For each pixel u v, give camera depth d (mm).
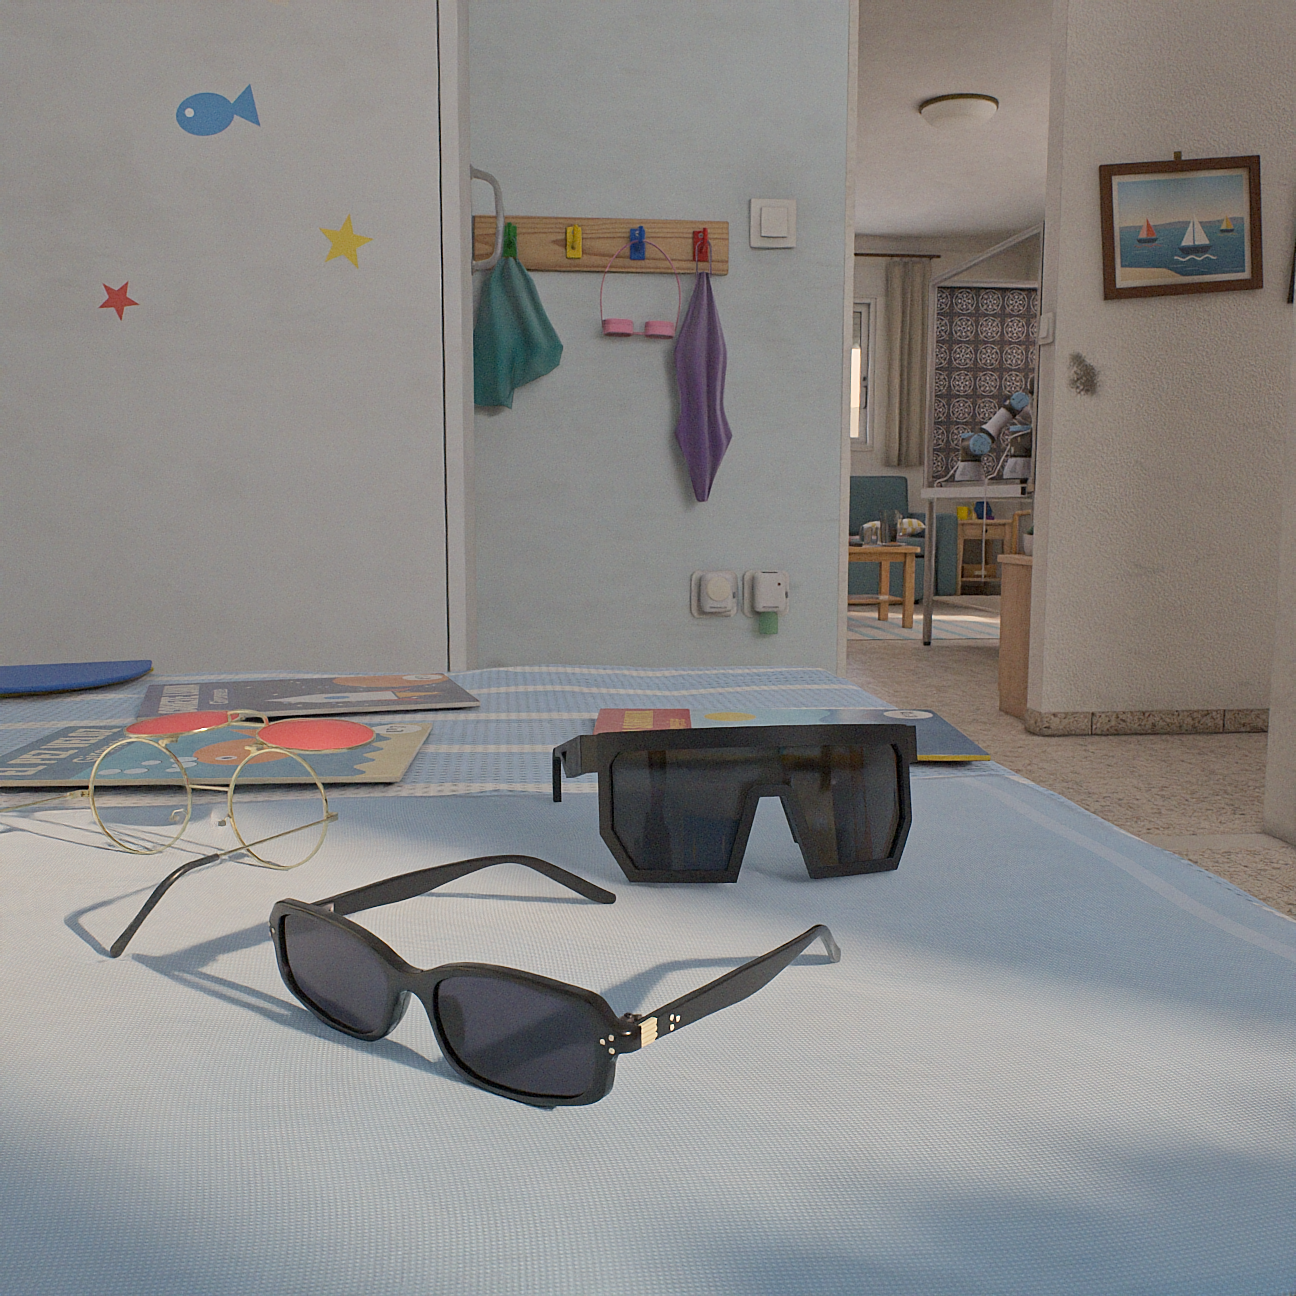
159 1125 315
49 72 1239
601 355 2262
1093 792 2989
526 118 2201
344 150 1278
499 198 1779
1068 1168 294
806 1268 255
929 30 5051
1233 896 498
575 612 2310
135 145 1255
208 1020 378
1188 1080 340
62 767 723
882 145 6675
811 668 1215
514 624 2300
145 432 1287
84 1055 354
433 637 1344
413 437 1318
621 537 2303
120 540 1296
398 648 1341
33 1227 270
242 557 1312
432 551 1333
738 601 2341
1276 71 3561
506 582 2289
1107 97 3516
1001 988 405
